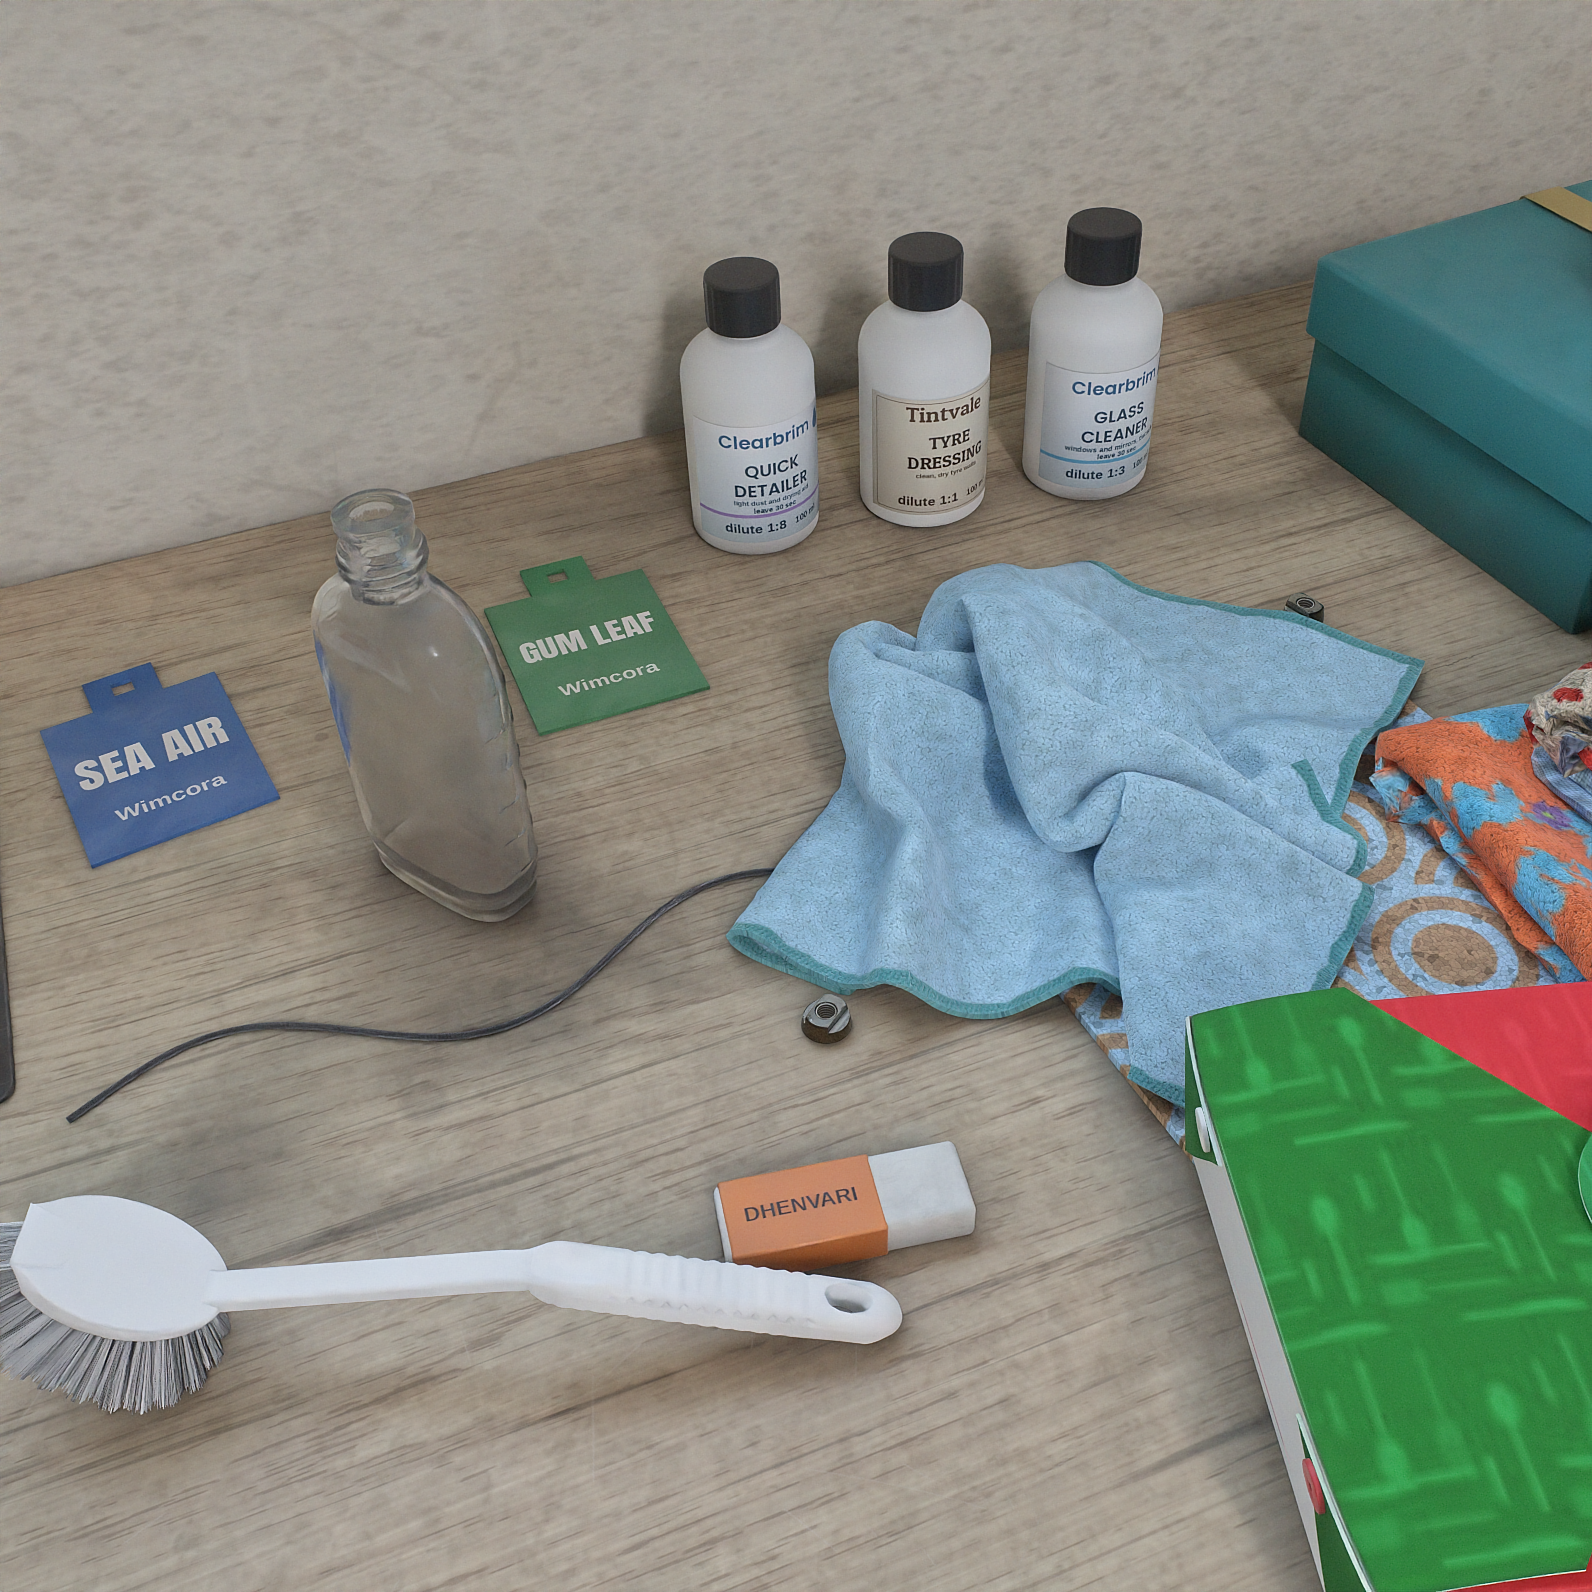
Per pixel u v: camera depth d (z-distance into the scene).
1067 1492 0.382
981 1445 0.390
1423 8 0.739
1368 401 0.651
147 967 0.506
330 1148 0.456
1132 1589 0.366
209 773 0.566
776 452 0.617
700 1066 0.472
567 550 0.655
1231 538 0.645
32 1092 0.474
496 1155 0.453
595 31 0.615
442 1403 0.402
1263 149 0.753
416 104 0.608
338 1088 0.471
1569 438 0.562
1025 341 0.770
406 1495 0.386
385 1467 0.391
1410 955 0.488
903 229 0.711
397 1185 0.447
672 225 0.672
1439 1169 0.371
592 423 0.714
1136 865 0.501
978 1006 0.480
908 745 0.515
